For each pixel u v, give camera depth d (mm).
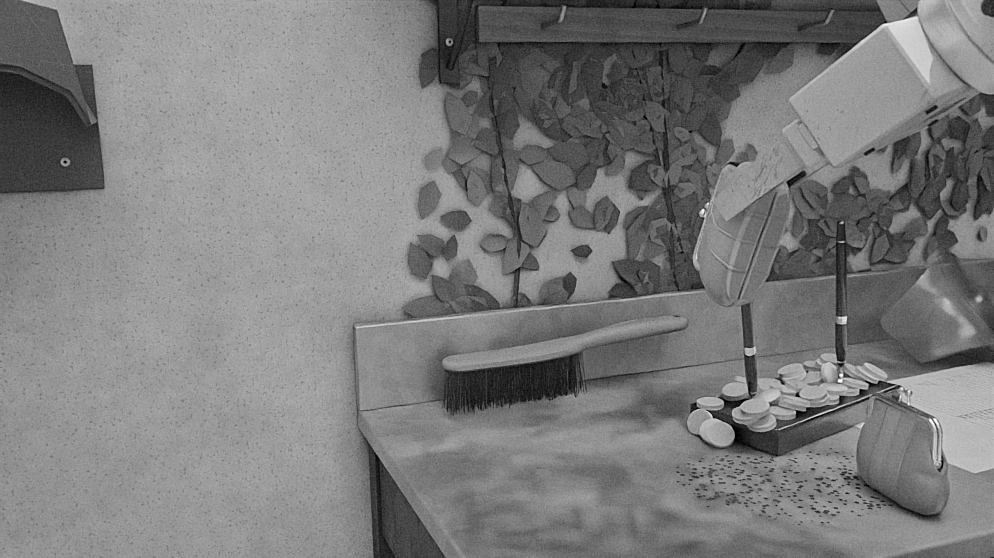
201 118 862
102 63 825
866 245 1168
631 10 979
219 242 888
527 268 1008
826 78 470
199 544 934
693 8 1018
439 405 964
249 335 914
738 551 648
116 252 857
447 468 801
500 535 677
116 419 884
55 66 698
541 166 987
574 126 993
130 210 855
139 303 872
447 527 691
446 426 903
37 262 835
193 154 865
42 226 831
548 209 999
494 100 956
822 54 1093
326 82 896
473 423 909
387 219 942
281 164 895
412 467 804
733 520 695
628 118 1013
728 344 1098
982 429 870
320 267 927
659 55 1012
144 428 894
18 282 833
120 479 895
